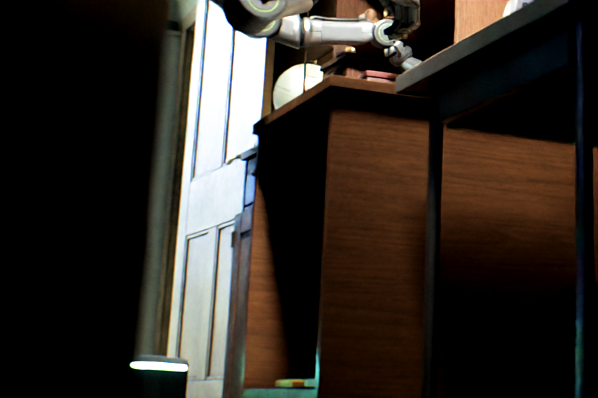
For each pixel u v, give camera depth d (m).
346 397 2.002
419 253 2.128
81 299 0.448
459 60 1.936
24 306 0.396
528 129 2.164
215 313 4.340
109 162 0.478
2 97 0.378
